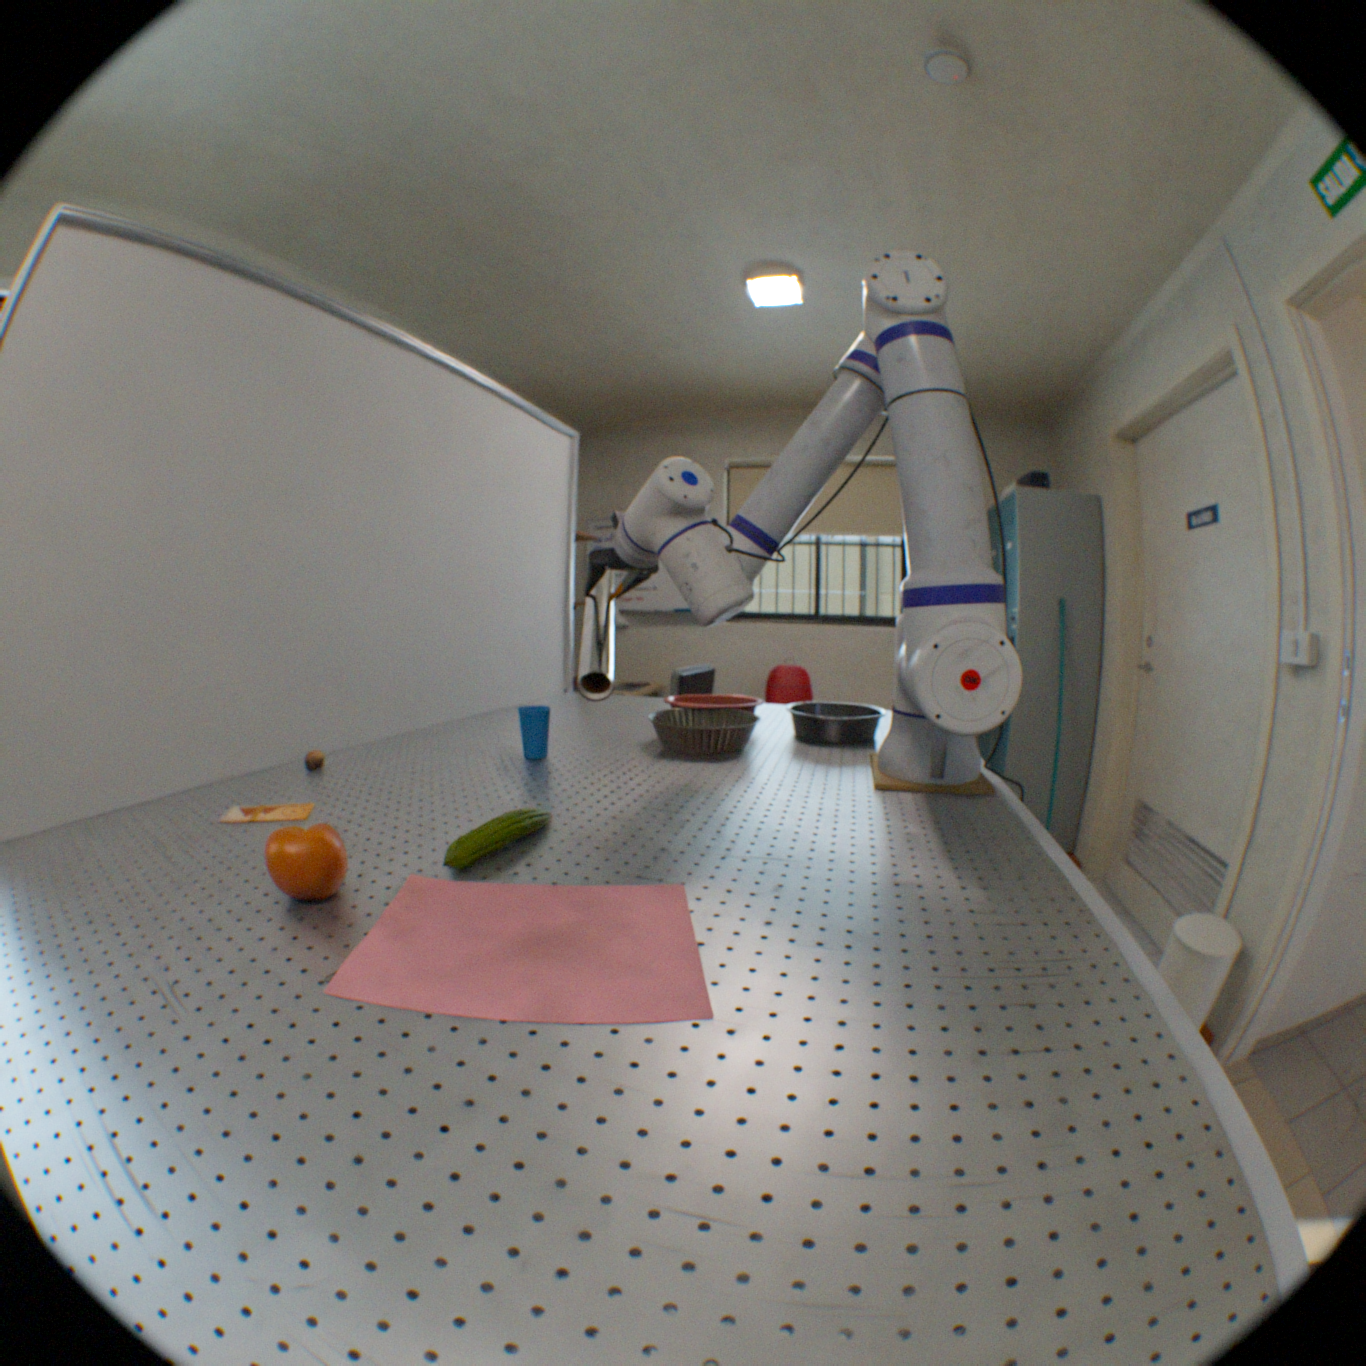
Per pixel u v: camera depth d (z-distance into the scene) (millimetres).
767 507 866
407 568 1153
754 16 418
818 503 2859
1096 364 1602
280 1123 161
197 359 514
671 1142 213
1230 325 680
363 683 1046
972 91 510
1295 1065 446
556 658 1872
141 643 529
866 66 525
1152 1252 62
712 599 765
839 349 2024
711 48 525
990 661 628
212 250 427
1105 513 1844
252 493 713
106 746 463
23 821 286
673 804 777
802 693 2779
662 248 1359
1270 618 802
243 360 610
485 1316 89
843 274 1445
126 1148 73
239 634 729
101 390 348
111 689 475
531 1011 317
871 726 1181
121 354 359
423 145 724
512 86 593
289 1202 112
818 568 2957
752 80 624
